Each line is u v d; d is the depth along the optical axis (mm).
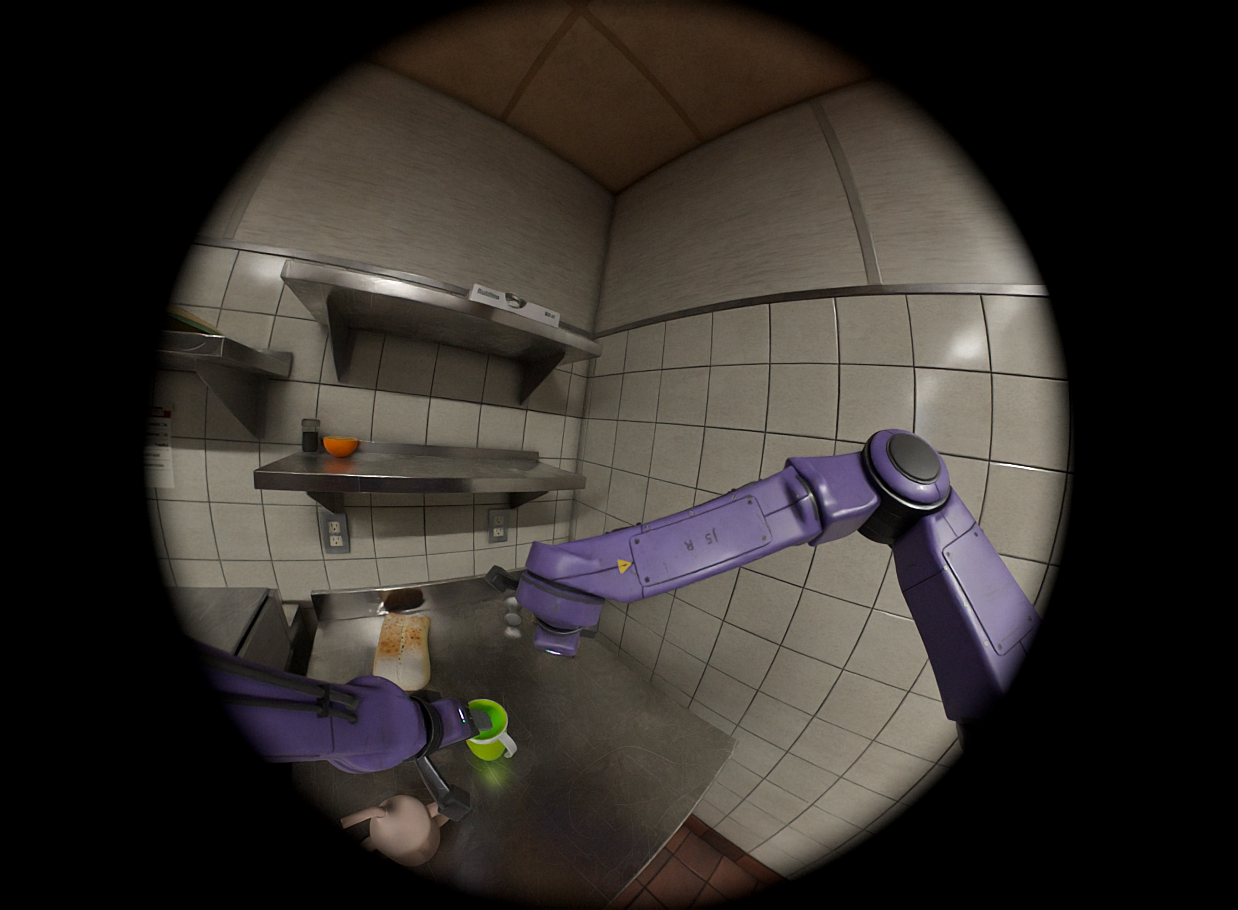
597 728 357
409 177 423
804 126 335
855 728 256
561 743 313
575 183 792
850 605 347
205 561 200
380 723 100
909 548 133
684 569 186
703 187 610
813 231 401
